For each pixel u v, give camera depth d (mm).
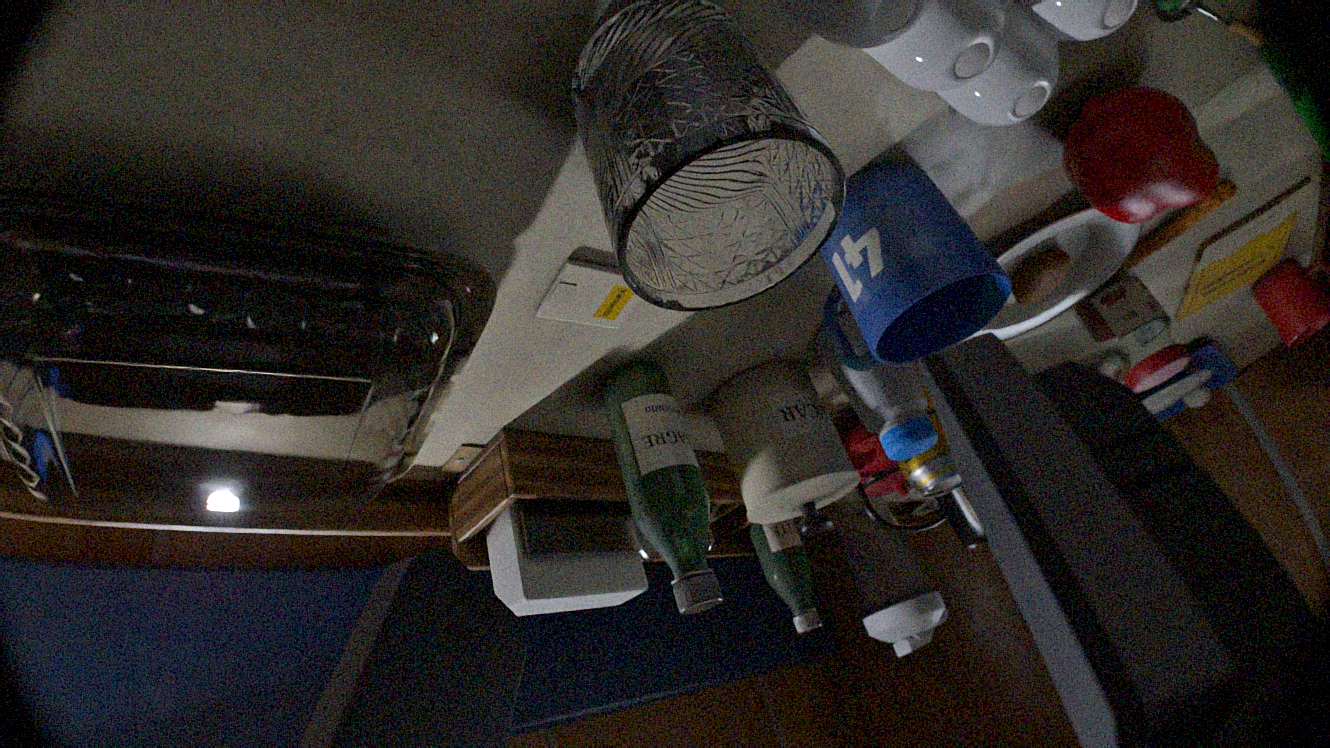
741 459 484
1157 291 616
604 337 407
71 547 737
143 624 718
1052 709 1258
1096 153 317
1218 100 367
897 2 213
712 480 600
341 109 229
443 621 72
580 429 507
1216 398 1133
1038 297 476
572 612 1167
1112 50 308
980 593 1422
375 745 57
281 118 224
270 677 787
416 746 61
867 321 326
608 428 520
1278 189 501
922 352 361
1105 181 318
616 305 373
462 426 451
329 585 910
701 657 1308
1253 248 584
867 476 620
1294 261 656
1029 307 521
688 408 530
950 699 1424
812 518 465
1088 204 434
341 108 229
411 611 68
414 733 62
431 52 222
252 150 231
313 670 829
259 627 813
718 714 1308
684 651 1287
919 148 338
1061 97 331
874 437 606
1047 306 518
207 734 700
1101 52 308
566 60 240
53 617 647
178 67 195
